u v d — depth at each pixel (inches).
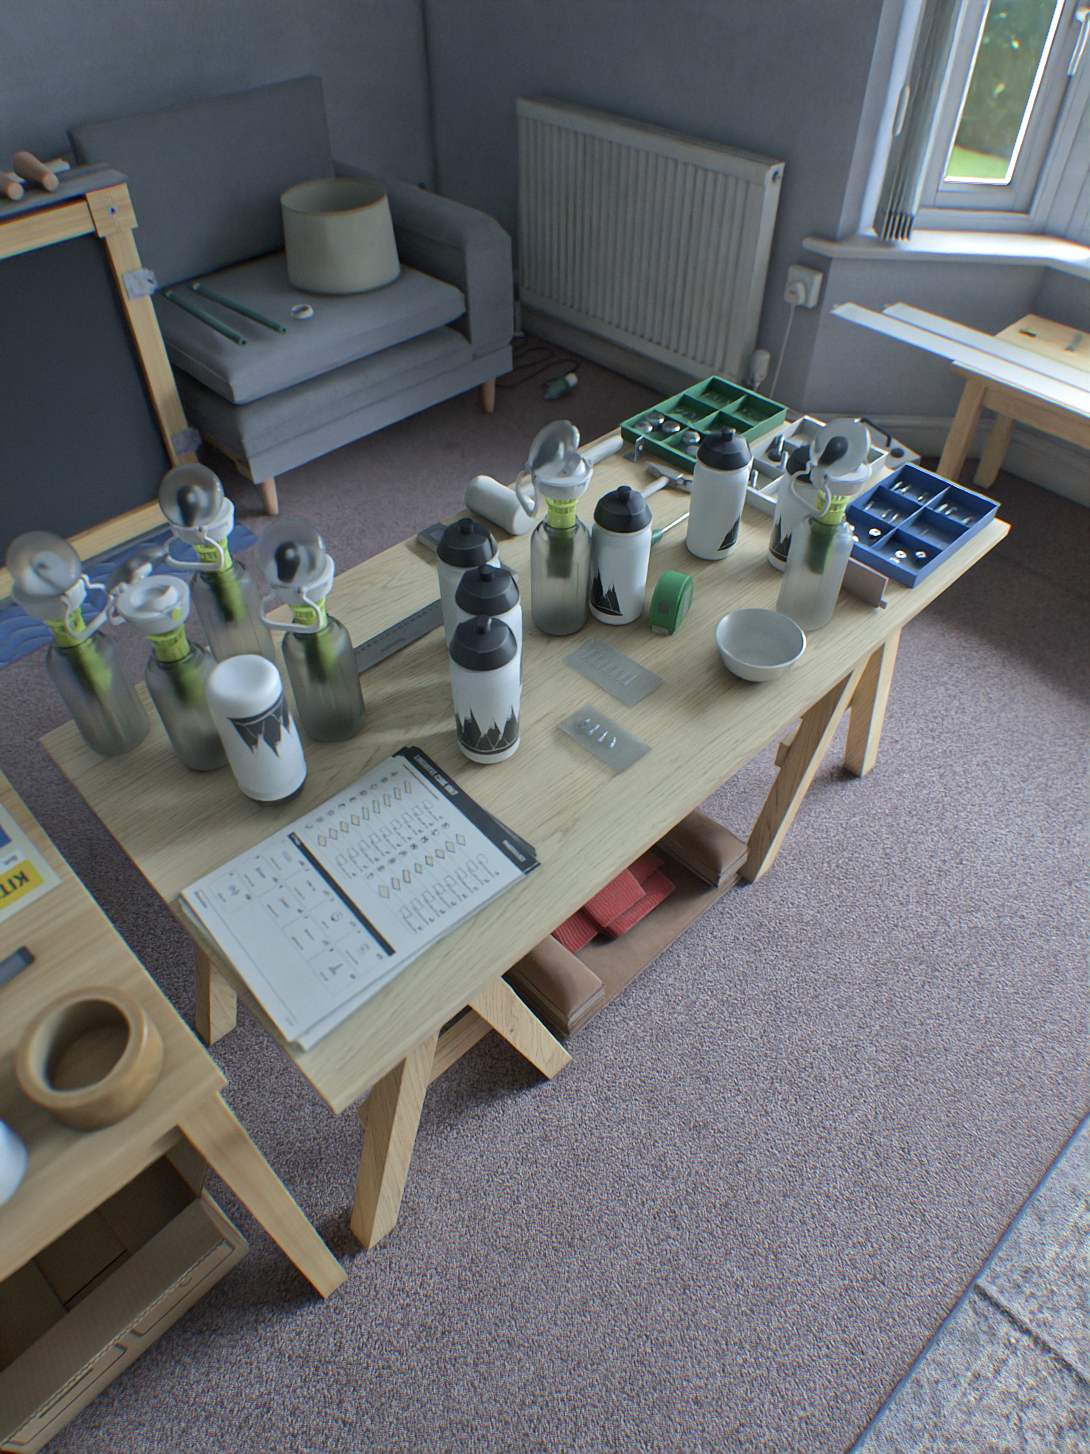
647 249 102.60
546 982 56.74
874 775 74.10
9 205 70.19
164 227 91.63
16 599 35.43
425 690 44.97
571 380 115.02
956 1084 57.06
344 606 49.19
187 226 93.16
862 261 91.41
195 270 96.51
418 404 101.75
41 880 33.61
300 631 36.52
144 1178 52.59
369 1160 46.38
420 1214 51.96
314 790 40.75
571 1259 50.42
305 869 37.51
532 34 102.30
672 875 66.04
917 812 71.58
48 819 70.70
